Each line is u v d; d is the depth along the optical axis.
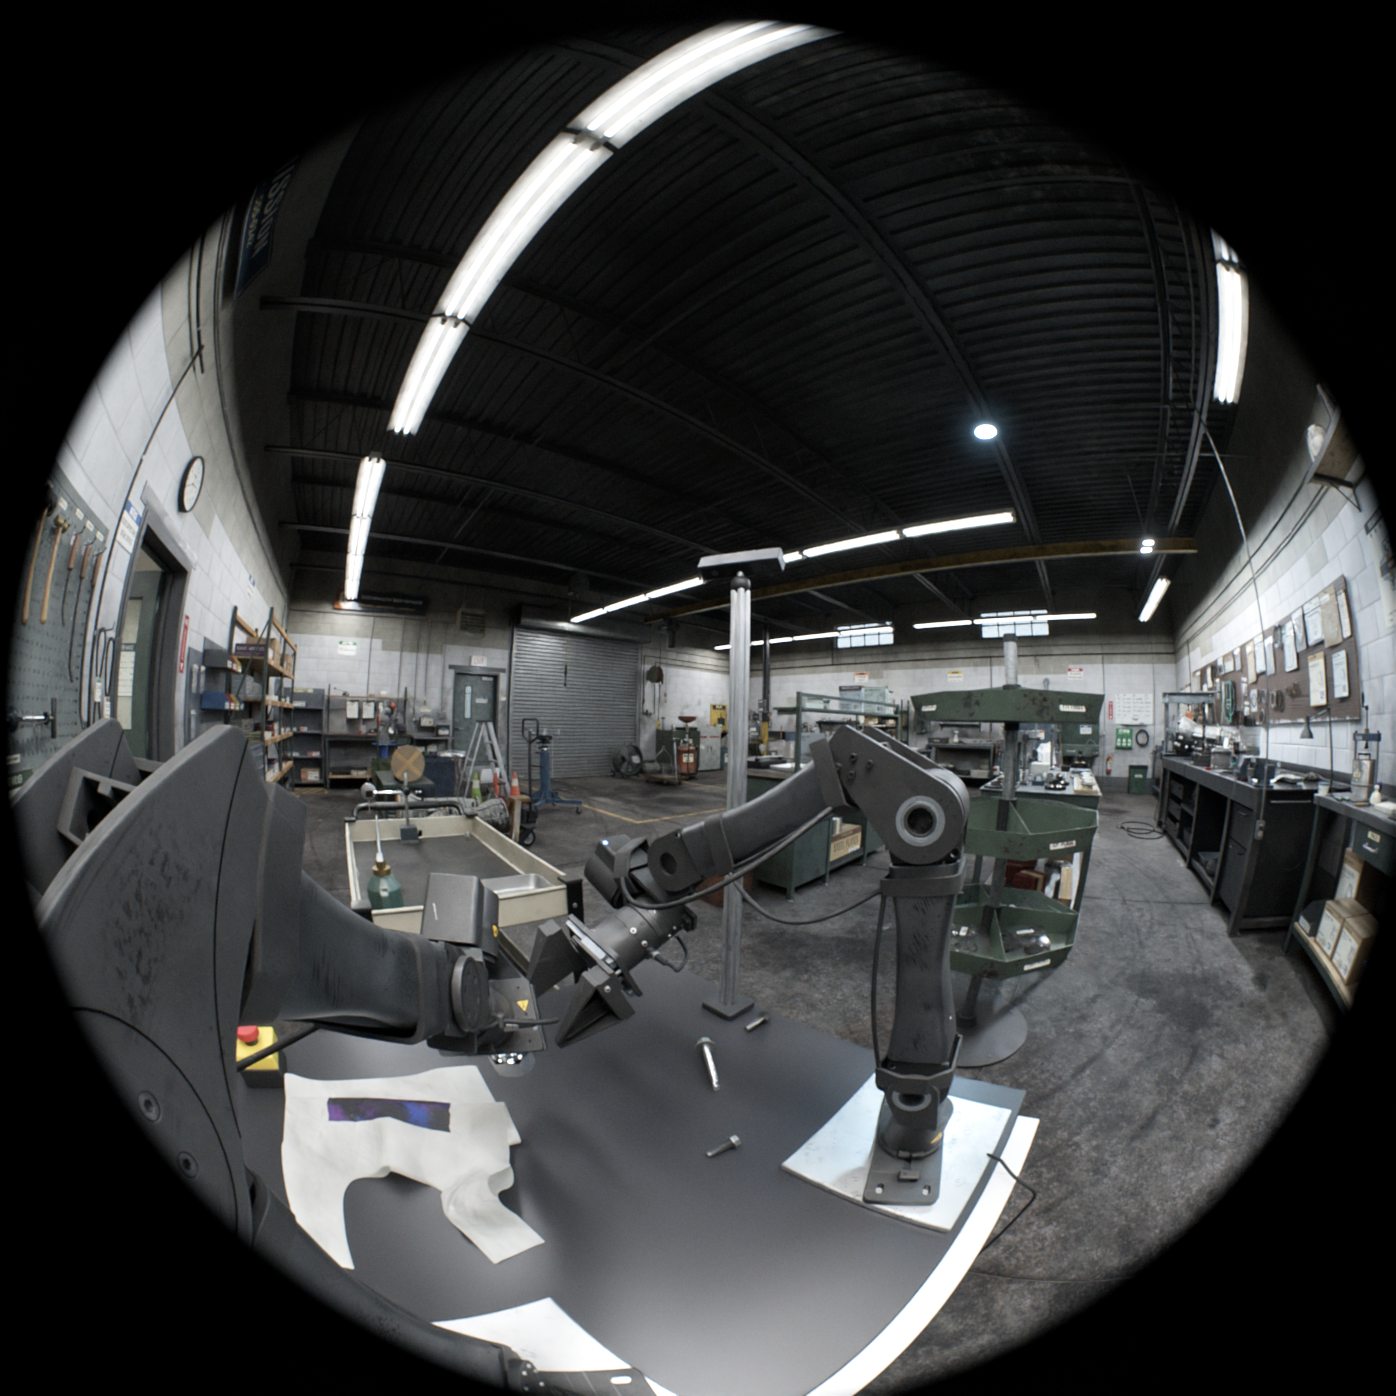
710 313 2.362
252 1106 0.158
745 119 0.487
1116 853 3.120
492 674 8.174
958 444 3.612
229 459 1.367
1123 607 6.314
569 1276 0.137
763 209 1.336
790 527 6.410
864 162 0.833
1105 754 6.692
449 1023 0.180
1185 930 1.418
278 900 0.063
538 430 3.763
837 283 1.937
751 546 7.190
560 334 2.476
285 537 3.885
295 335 1.401
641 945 0.445
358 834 1.160
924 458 4.025
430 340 1.474
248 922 0.051
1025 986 1.536
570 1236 0.188
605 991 0.376
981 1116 0.307
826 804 0.336
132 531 0.527
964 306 1.818
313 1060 0.300
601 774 9.903
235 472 1.558
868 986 1.815
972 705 1.196
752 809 0.394
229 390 0.921
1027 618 6.622
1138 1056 0.762
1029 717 1.072
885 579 8.449
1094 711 1.037
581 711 9.555
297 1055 0.291
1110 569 5.639
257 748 2.352
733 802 0.637
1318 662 0.856
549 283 1.909
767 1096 0.423
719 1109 0.401
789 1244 0.191
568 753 9.343
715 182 1.133
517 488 3.840
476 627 6.950
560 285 1.930
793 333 2.498
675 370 3.054
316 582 5.573
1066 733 7.240
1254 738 1.739
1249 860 1.094
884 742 0.374
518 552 7.291
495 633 8.190
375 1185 0.164
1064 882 2.007
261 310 0.713
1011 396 2.635
